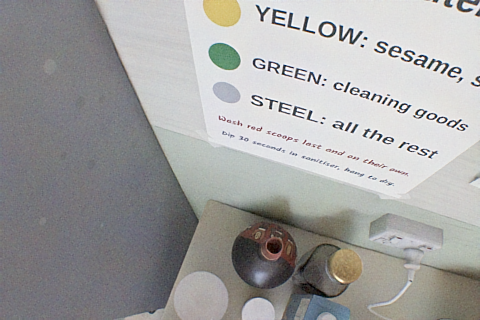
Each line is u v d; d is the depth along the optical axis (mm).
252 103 301
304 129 310
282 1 185
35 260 255
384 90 222
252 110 312
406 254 454
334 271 404
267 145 368
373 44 189
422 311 576
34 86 204
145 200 504
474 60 166
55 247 283
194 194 724
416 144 264
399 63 194
